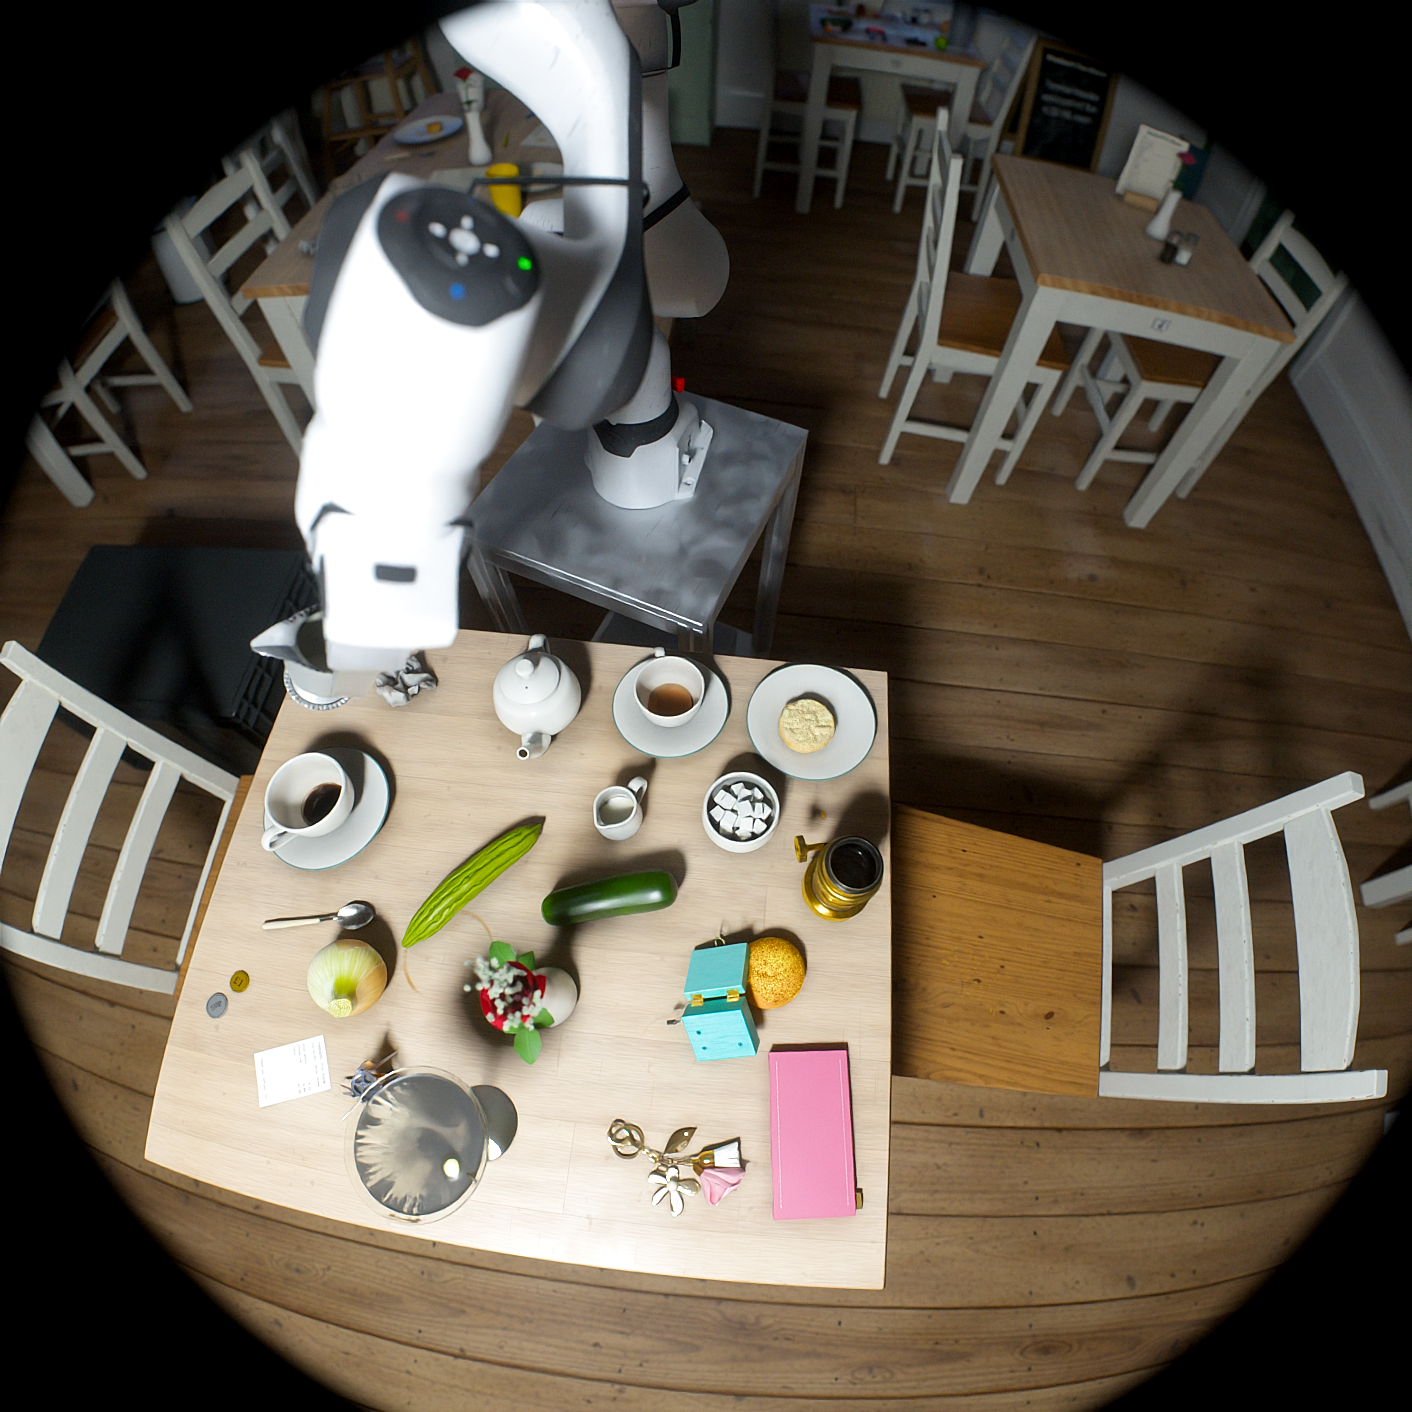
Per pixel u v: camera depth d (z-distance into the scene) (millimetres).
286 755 802
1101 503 2099
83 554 1850
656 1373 1094
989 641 1834
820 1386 1093
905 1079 1347
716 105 3172
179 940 1386
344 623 313
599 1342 1114
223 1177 594
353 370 249
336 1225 1169
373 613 320
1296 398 2486
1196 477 2048
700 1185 627
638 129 355
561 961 715
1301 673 1850
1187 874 1564
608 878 717
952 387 2313
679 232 645
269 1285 1098
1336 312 2200
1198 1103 1333
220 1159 602
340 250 264
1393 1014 1413
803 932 740
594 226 354
